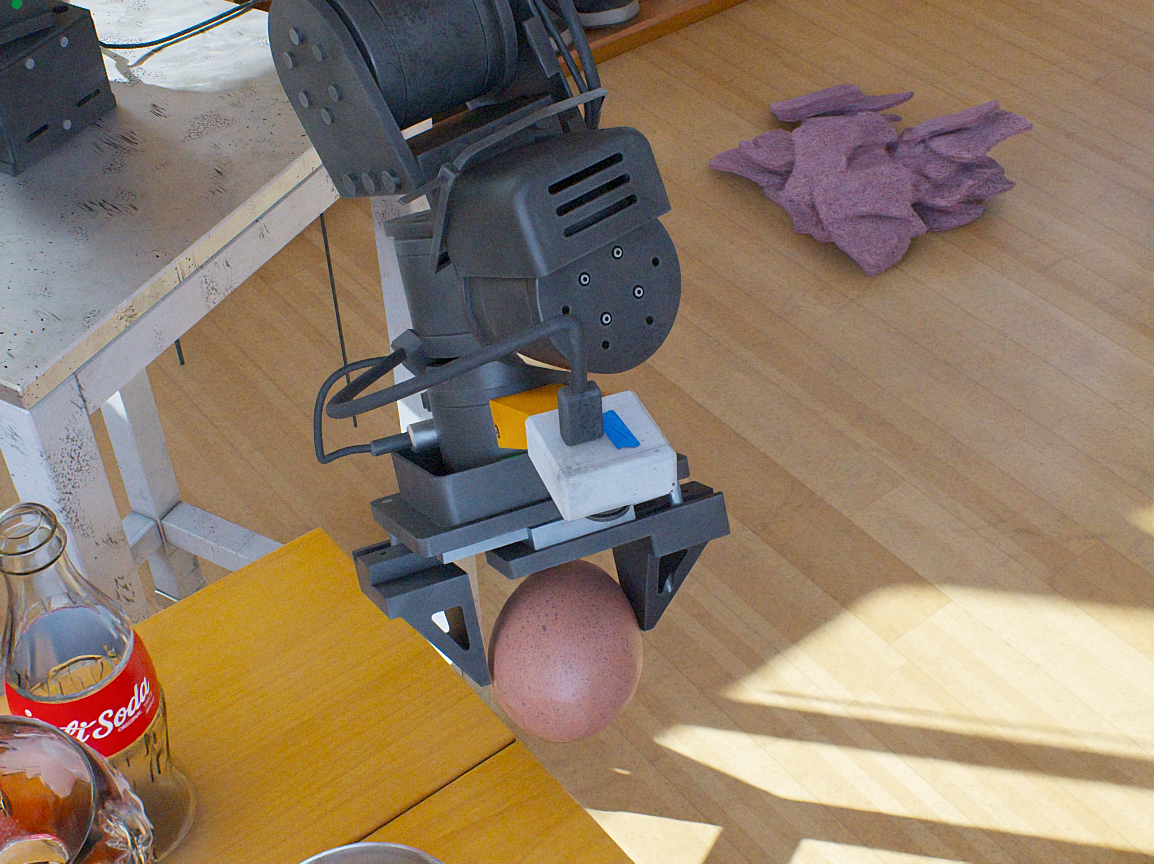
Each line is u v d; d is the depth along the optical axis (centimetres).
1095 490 180.1
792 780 152.6
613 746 156.0
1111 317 202.8
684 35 259.1
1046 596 168.7
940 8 263.4
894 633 165.6
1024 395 192.3
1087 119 237.2
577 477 45.6
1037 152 231.1
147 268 85.9
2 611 171.1
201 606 71.6
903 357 198.1
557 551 56.4
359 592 72.0
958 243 215.3
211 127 96.3
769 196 224.1
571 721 57.7
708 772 153.5
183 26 105.6
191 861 61.9
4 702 67.9
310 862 50.2
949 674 161.4
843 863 145.8
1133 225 217.3
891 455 185.2
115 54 103.1
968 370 196.0
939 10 262.9
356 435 190.2
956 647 164.0
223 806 63.7
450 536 54.8
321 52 51.7
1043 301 205.6
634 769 154.0
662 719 158.3
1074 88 243.8
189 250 87.2
